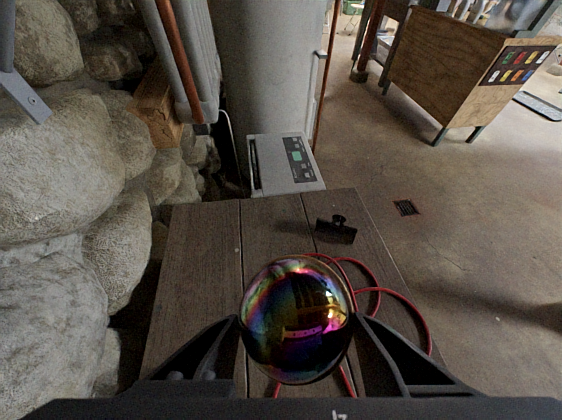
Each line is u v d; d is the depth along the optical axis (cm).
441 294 115.3
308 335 7.3
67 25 28.0
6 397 17.0
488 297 115.3
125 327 40.7
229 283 38.5
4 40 16.4
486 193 165.7
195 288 37.7
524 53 141.9
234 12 78.3
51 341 20.1
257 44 83.9
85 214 27.7
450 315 108.8
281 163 85.7
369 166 180.1
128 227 36.3
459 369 94.8
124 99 42.3
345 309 8.6
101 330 27.6
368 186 165.0
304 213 49.3
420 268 124.2
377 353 7.7
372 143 201.5
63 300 23.5
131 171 42.8
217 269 40.1
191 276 39.0
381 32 311.3
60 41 26.5
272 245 43.7
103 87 42.4
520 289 118.9
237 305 36.3
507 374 94.4
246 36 82.7
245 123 114.6
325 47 383.4
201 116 45.8
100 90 41.4
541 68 361.2
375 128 218.5
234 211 48.7
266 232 45.6
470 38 157.6
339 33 448.7
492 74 152.0
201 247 42.8
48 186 22.6
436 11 184.4
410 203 156.5
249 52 86.7
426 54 196.5
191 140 81.3
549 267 128.2
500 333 104.6
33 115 20.1
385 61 282.4
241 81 97.5
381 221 144.4
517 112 254.7
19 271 23.1
